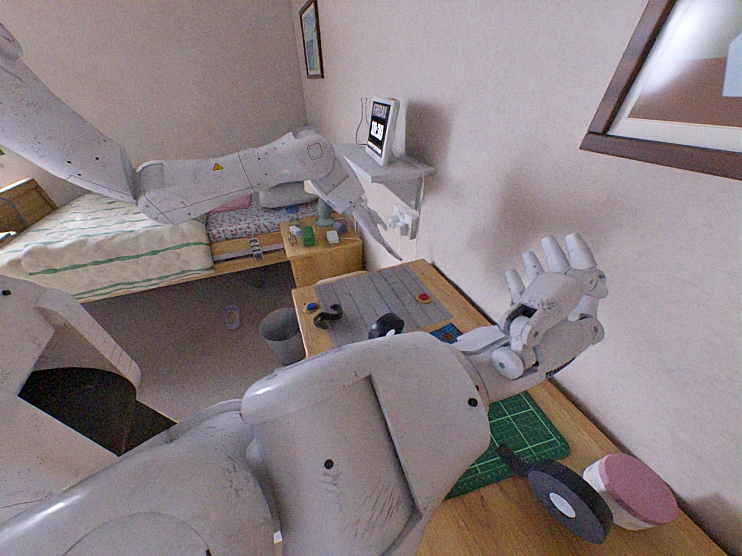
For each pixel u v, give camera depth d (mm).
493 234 580
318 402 113
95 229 1525
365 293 721
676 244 315
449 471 126
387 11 765
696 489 352
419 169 712
